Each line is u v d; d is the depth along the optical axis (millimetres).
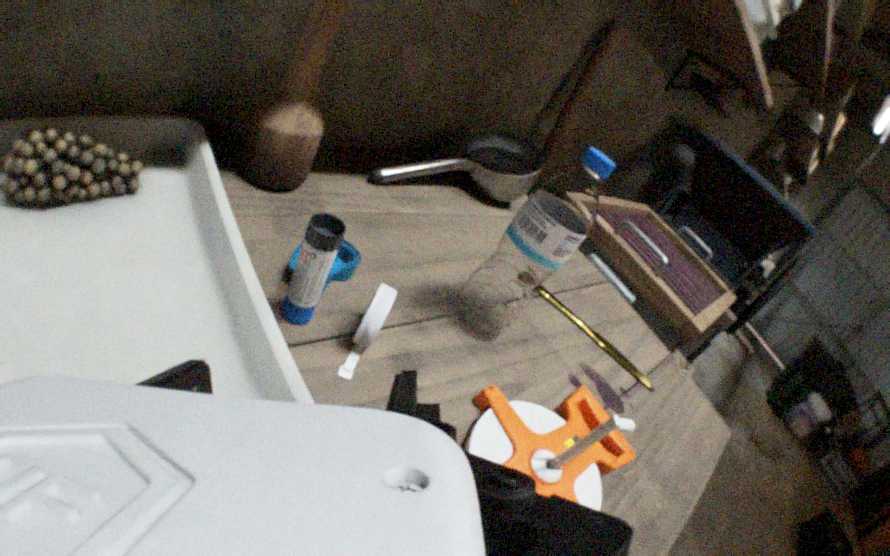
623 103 873
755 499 1719
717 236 1155
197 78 389
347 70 492
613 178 1147
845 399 2395
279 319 313
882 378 2707
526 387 384
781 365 3673
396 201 524
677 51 809
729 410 2279
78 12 250
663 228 1027
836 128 1939
